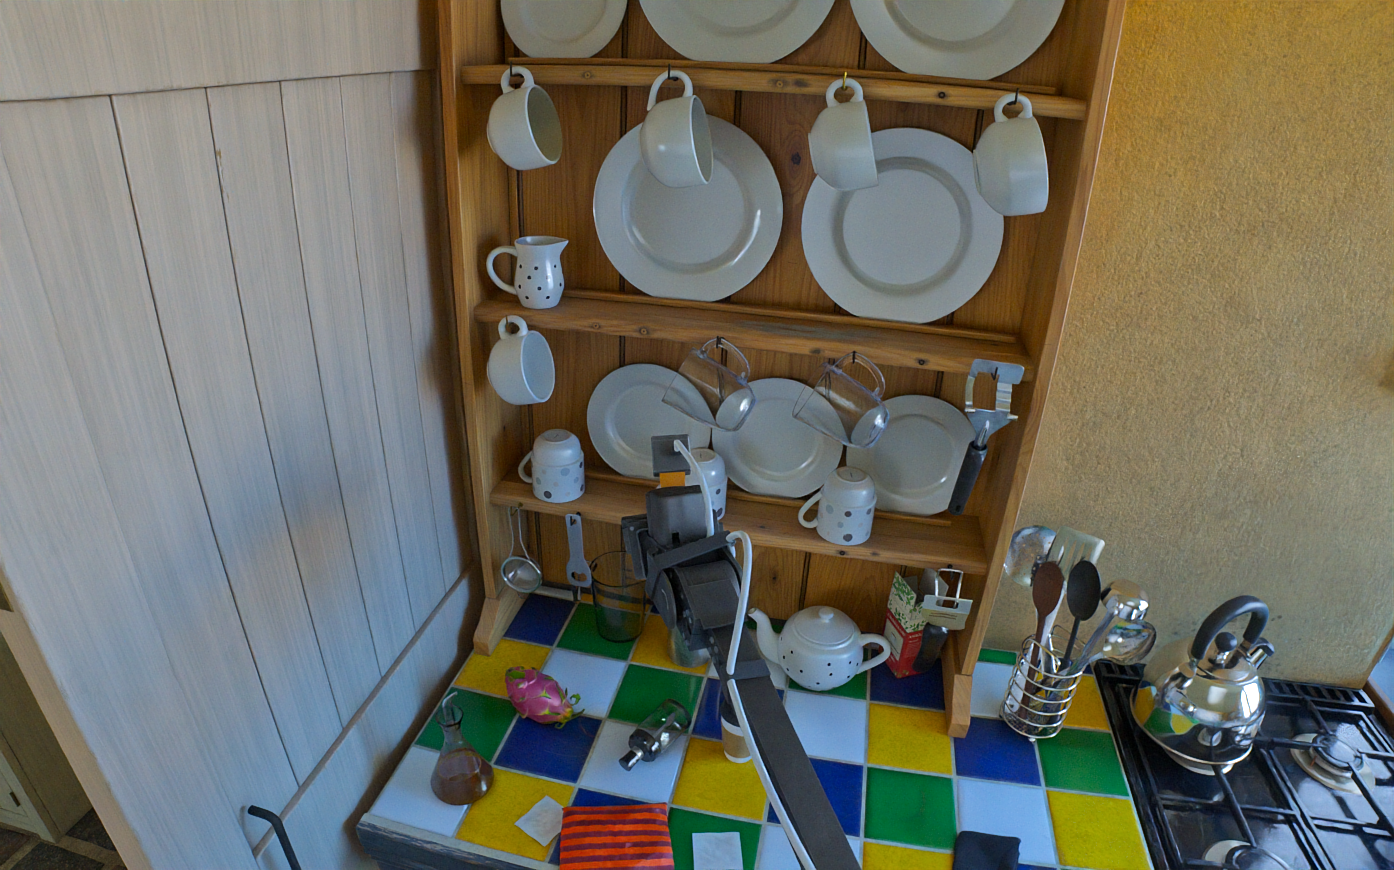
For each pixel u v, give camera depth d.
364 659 1.058
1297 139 0.945
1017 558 1.203
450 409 1.246
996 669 1.332
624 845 0.983
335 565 0.971
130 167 0.594
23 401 0.518
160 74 0.596
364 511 1.028
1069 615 1.322
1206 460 1.156
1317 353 1.051
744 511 1.259
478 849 0.980
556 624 1.410
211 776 0.747
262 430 0.808
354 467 0.994
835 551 1.186
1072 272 0.928
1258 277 1.029
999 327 1.131
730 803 1.073
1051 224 0.989
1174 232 1.032
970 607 1.126
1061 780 1.108
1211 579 1.237
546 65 1.012
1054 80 0.975
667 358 1.261
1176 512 1.203
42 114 0.512
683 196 1.137
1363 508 1.131
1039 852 0.996
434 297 1.149
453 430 1.265
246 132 0.720
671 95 1.088
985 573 1.150
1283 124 0.942
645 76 0.953
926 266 1.104
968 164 1.024
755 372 1.241
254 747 0.830
